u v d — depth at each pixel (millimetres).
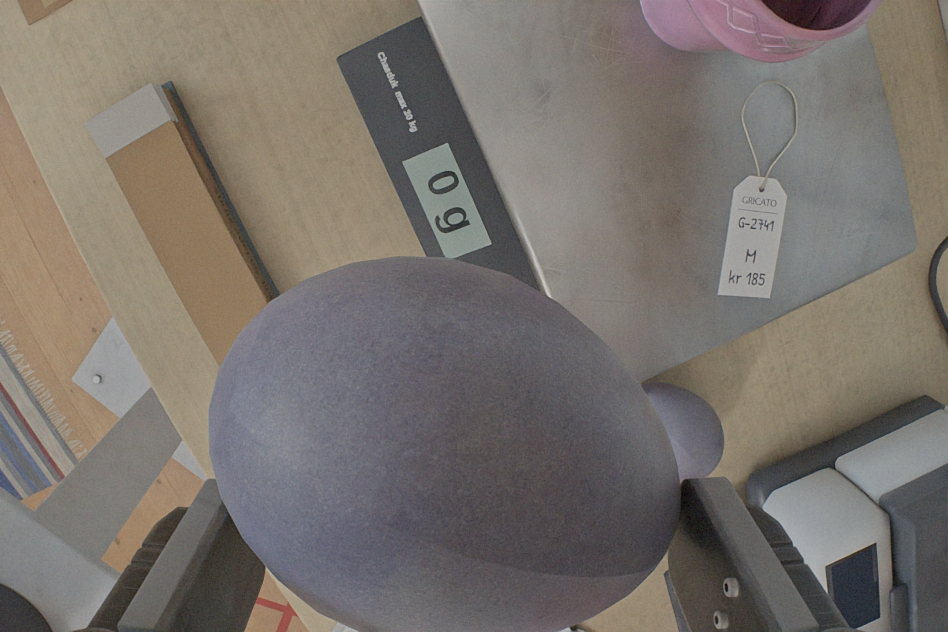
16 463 1367
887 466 383
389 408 72
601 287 361
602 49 325
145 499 1409
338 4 348
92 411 1342
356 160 374
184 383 407
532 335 81
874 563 354
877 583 360
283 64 356
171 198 354
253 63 355
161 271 386
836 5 237
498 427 73
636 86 331
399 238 388
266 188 376
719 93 334
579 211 349
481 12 317
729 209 352
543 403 76
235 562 95
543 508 73
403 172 360
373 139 356
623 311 366
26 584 557
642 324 369
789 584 75
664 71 330
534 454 73
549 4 317
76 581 557
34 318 1275
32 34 340
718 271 362
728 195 350
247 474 76
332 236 386
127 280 386
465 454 71
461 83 327
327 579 74
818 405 437
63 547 546
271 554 78
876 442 409
